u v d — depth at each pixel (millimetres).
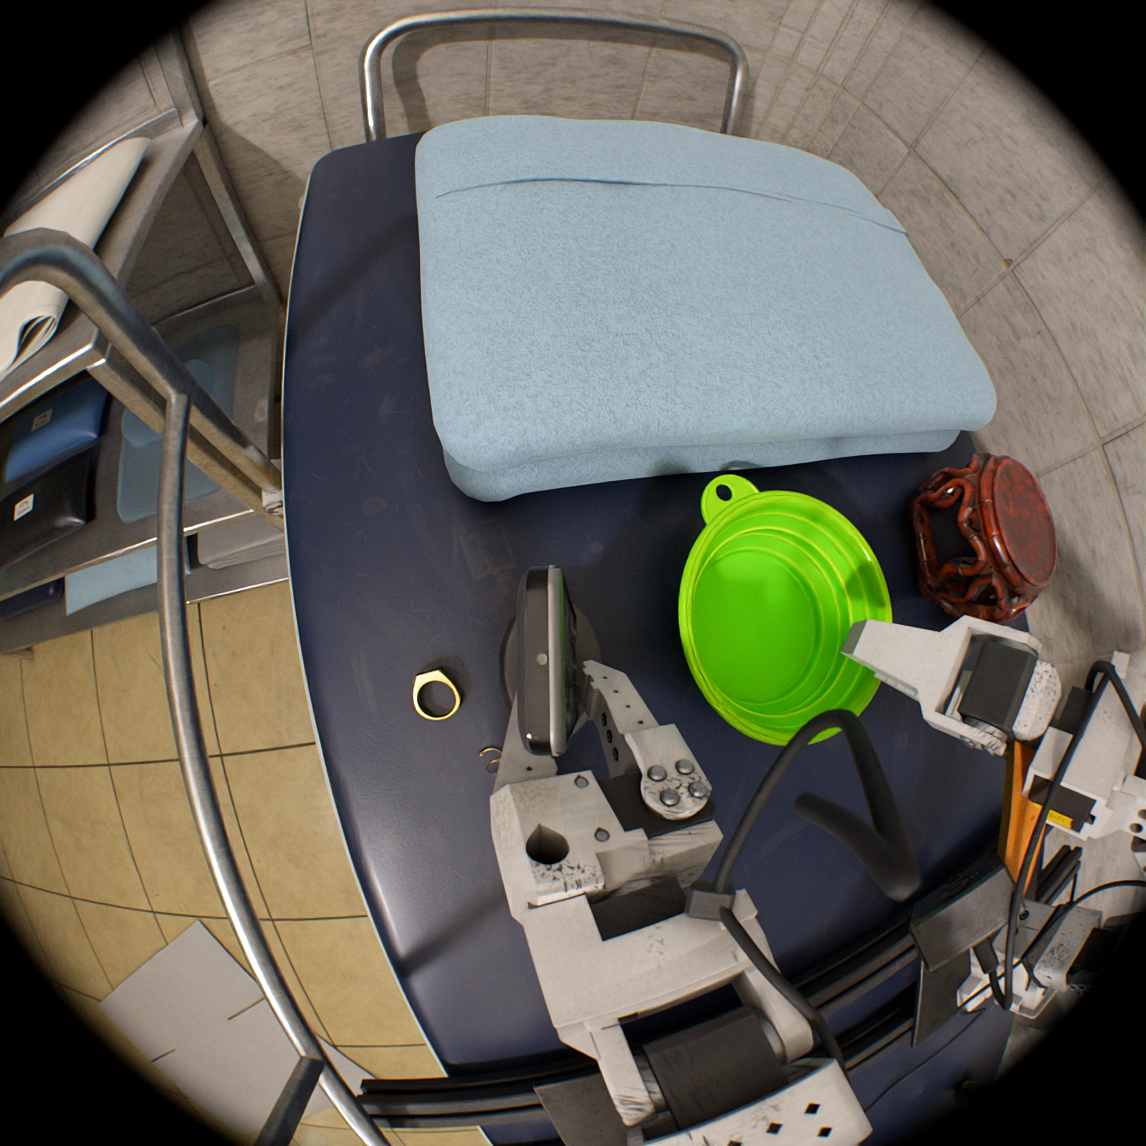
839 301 241
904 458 326
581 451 218
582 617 240
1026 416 353
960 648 147
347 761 235
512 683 224
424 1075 750
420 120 433
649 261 228
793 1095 56
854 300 245
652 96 454
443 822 234
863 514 309
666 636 271
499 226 223
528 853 132
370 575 257
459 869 228
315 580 253
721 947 98
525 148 243
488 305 208
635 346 212
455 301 208
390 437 275
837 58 332
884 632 178
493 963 216
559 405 203
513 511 274
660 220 237
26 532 434
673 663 268
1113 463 255
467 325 206
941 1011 193
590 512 280
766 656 274
